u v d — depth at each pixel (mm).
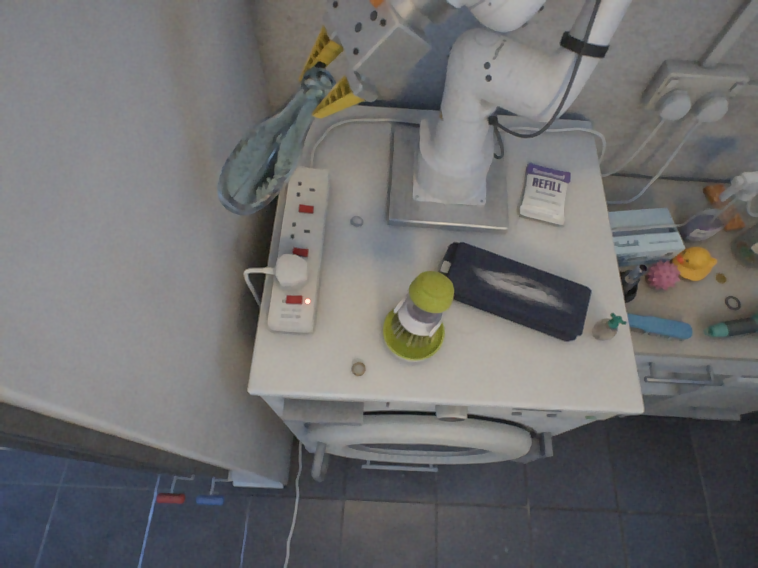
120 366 454
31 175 322
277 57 903
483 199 844
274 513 1526
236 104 769
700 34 825
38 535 1469
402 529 1524
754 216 1110
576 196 883
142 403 503
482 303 759
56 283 355
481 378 731
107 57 403
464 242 781
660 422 1707
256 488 1553
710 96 886
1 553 1445
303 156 891
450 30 838
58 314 359
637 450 1662
